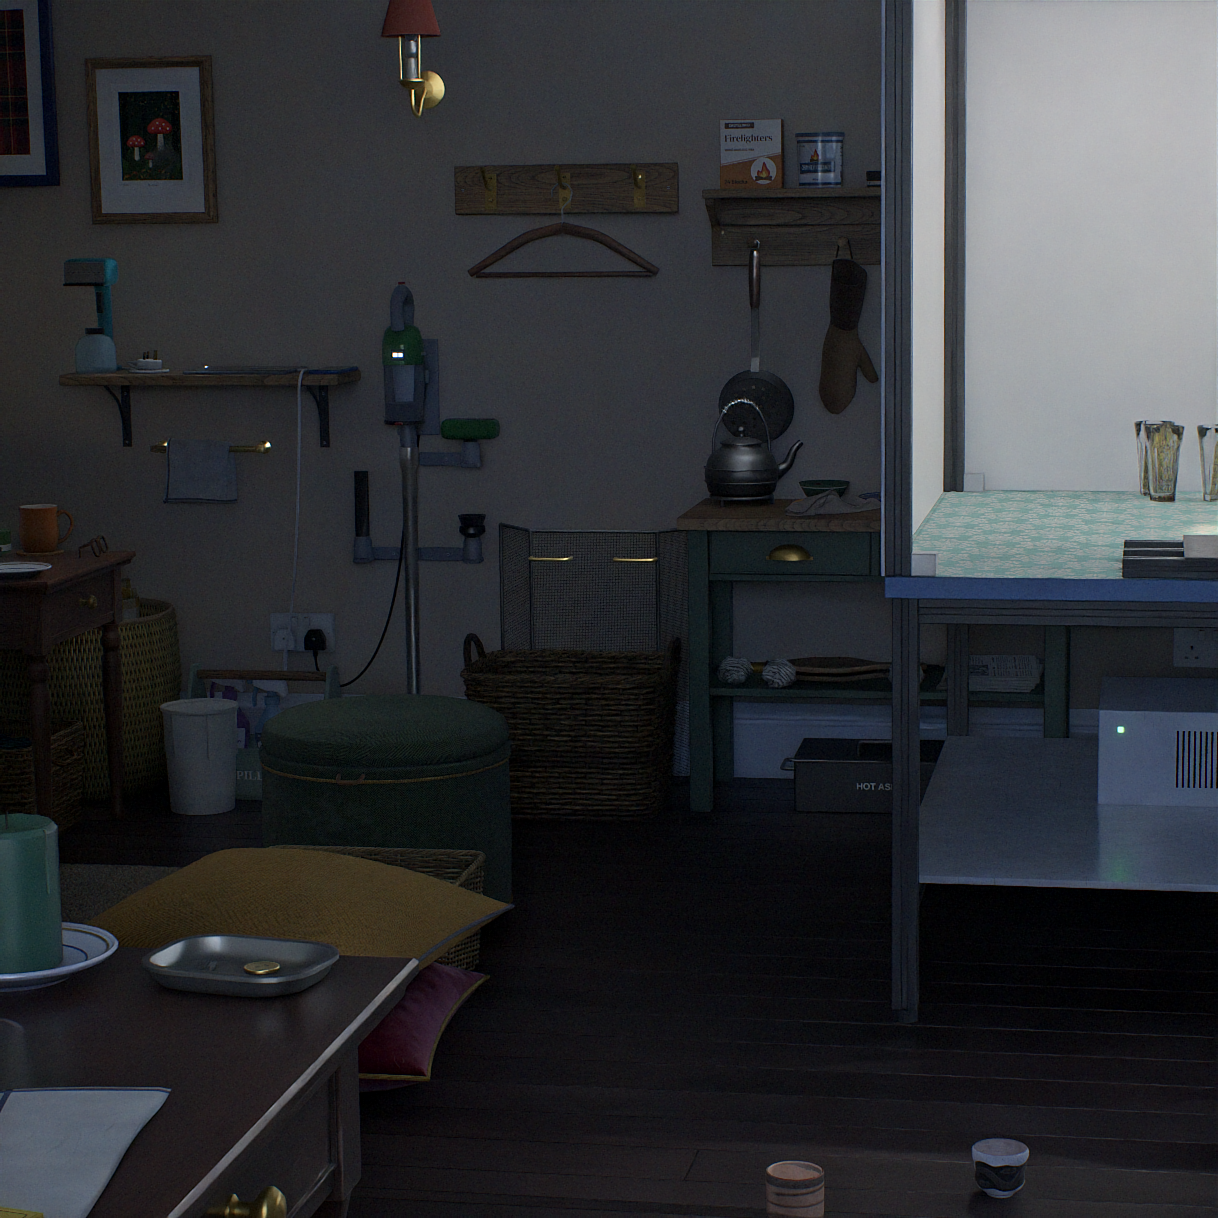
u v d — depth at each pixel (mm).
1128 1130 4046
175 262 6603
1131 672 6341
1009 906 5315
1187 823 4937
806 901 5370
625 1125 4095
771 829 5979
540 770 6052
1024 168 5619
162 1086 1709
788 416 6343
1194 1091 4216
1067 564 4587
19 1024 1841
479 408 6522
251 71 6505
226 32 6503
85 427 6700
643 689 5988
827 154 6177
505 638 6589
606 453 6484
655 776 6066
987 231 5650
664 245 6392
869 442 6372
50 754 5716
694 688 6120
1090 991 4747
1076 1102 4173
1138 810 5044
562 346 6467
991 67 5603
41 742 5698
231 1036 1809
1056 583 4427
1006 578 4441
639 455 6471
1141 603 4417
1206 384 5615
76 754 5969
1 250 6675
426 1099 4224
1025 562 4617
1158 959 4937
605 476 6492
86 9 6554
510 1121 4119
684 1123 4101
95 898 5387
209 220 6550
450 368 6521
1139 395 5642
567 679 5997
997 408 5696
